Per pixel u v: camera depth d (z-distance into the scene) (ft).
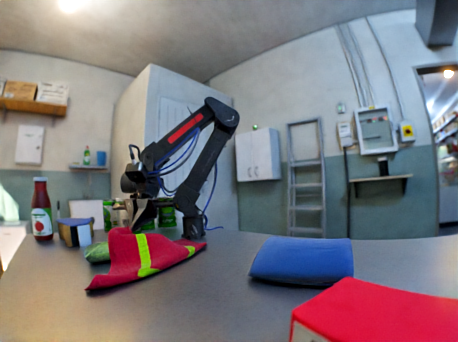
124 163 6.779
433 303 0.196
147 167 1.624
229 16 5.860
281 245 0.873
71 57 6.256
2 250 3.051
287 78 7.401
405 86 4.392
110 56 7.111
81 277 0.719
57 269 0.732
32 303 0.377
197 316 0.550
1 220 3.901
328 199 6.283
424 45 3.593
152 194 1.522
